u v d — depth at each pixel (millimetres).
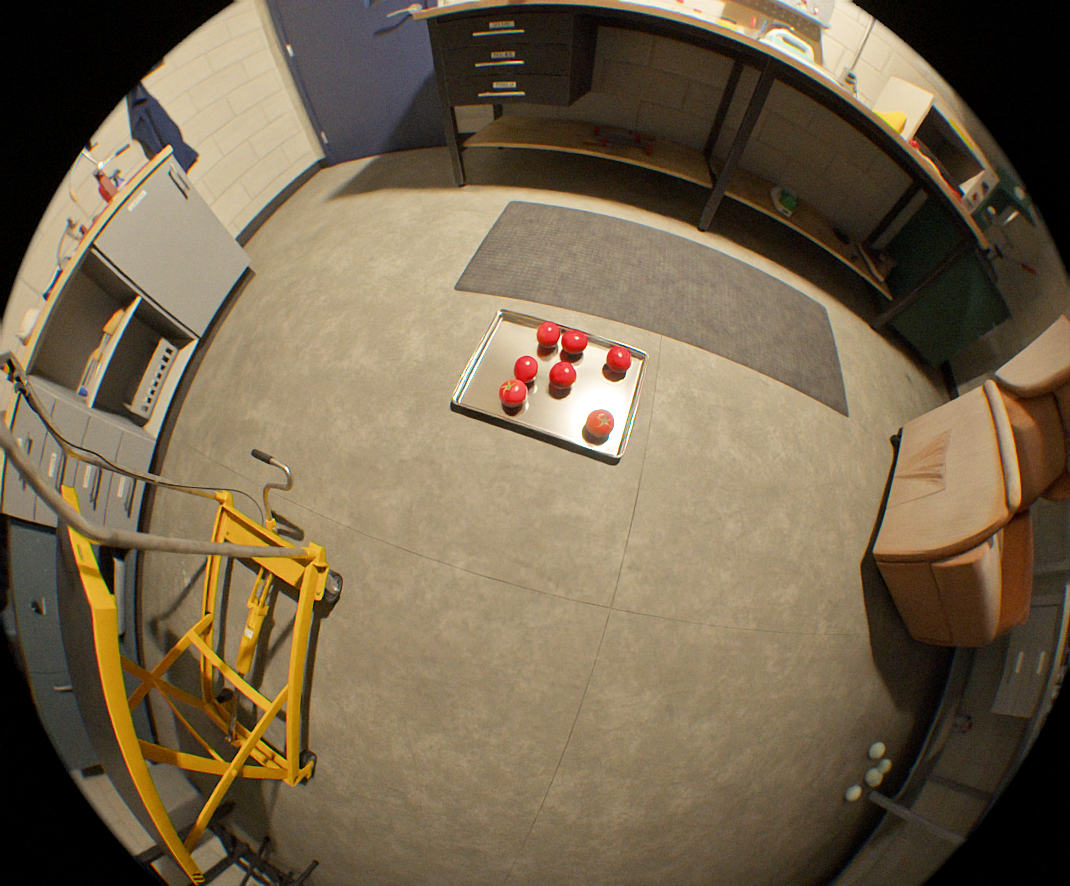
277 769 382
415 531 724
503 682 646
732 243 1008
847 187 668
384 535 720
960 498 354
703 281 923
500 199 1027
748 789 535
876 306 994
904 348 967
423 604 685
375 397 803
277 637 638
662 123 866
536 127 908
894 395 874
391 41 418
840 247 804
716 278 932
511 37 341
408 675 641
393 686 631
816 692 611
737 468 773
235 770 241
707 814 519
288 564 589
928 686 529
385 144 1150
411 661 650
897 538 562
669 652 665
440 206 1020
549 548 722
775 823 466
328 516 726
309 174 1188
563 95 571
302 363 834
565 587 702
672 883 415
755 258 994
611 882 440
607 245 948
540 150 1174
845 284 1031
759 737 588
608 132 912
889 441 815
